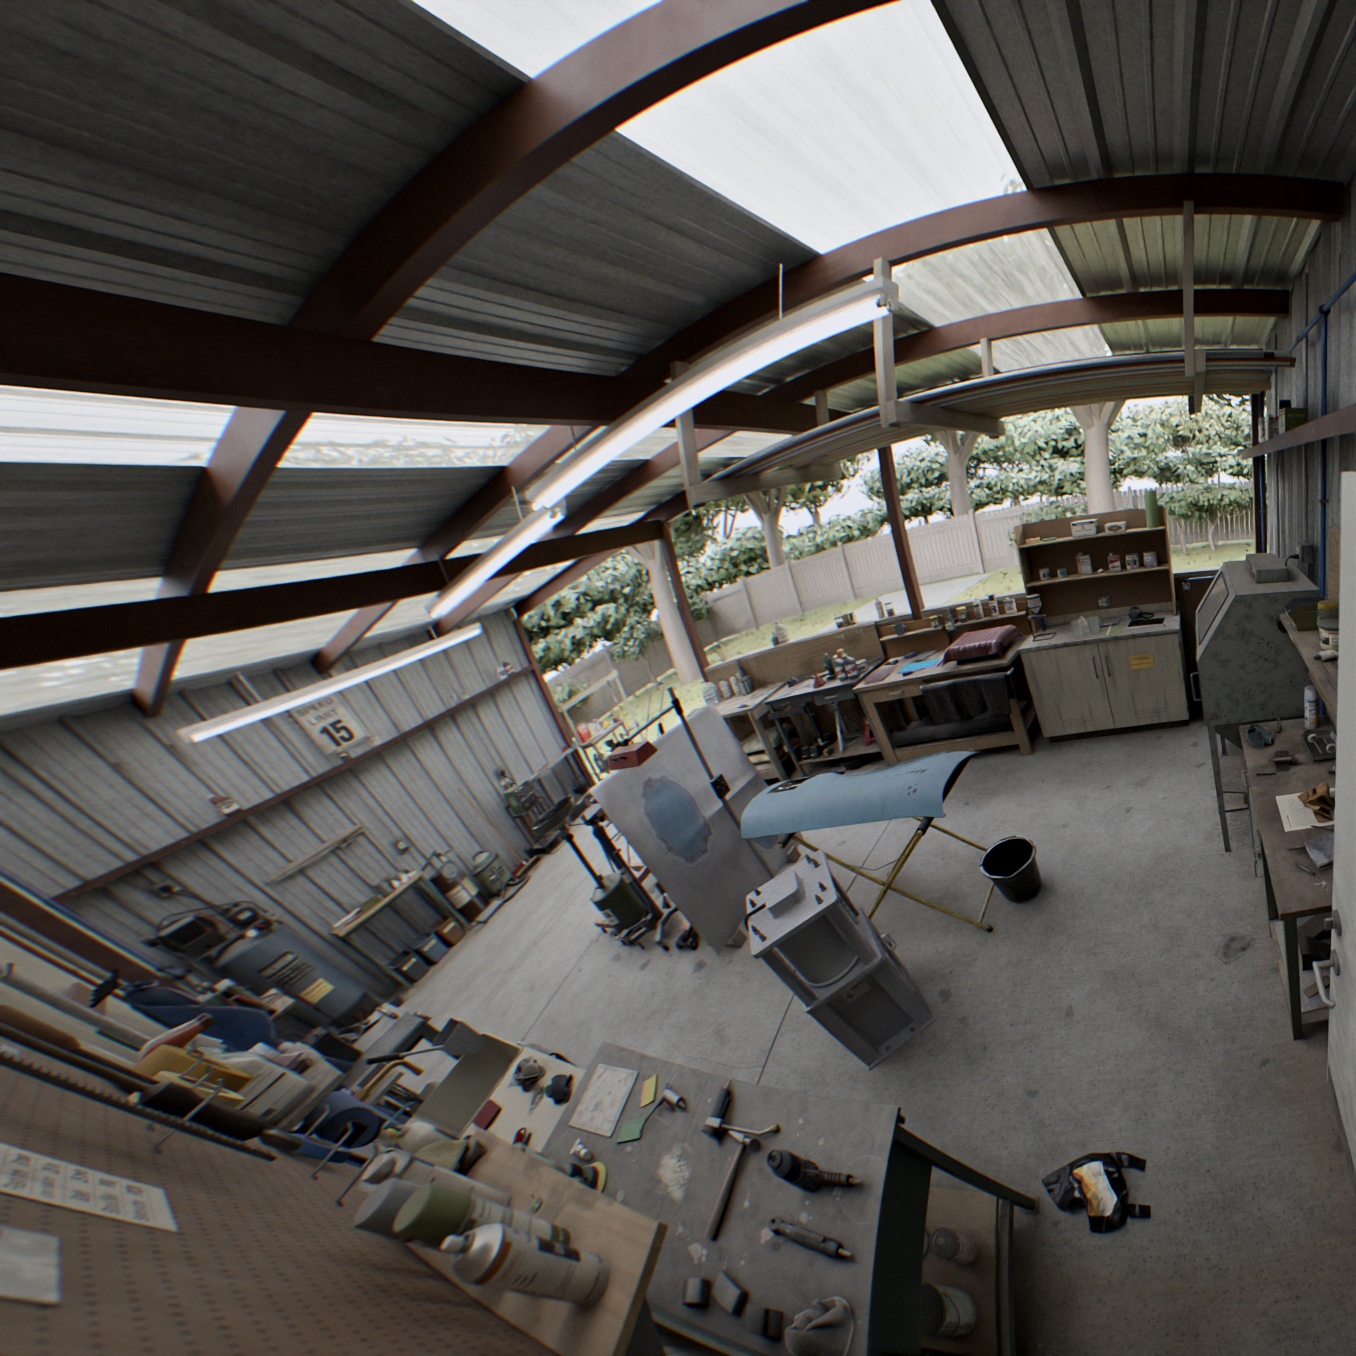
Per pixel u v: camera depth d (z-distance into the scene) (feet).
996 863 7.961
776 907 3.775
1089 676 11.938
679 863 4.615
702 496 3.257
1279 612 7.208
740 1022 4.397
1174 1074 5.559
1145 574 12.674
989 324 6.119
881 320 3.284
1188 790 11.043
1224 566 9.016
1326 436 4.236
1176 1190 4.261
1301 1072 5.681
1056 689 11.858
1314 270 5.918
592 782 7.617
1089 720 12.536
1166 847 9.401
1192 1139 4.827
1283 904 4.651
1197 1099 5.287
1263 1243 3.808
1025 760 12.010
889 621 11.168
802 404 5.551
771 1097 2.035
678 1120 1.357
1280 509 10.712
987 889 8.097
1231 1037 6.092
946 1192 3.228
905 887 7.864
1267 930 7.752
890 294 2.789
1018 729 11.807
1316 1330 2.972
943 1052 5.256
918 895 7.741
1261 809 5.922
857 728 12.291
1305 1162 4.655
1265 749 7.104
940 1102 4.616
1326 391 5.706
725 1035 4.062
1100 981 6.711
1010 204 3.142
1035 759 12.061
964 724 11.486
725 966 5.140
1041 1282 3.026
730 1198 1.164
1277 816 5.812
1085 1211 3.874
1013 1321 2.319
